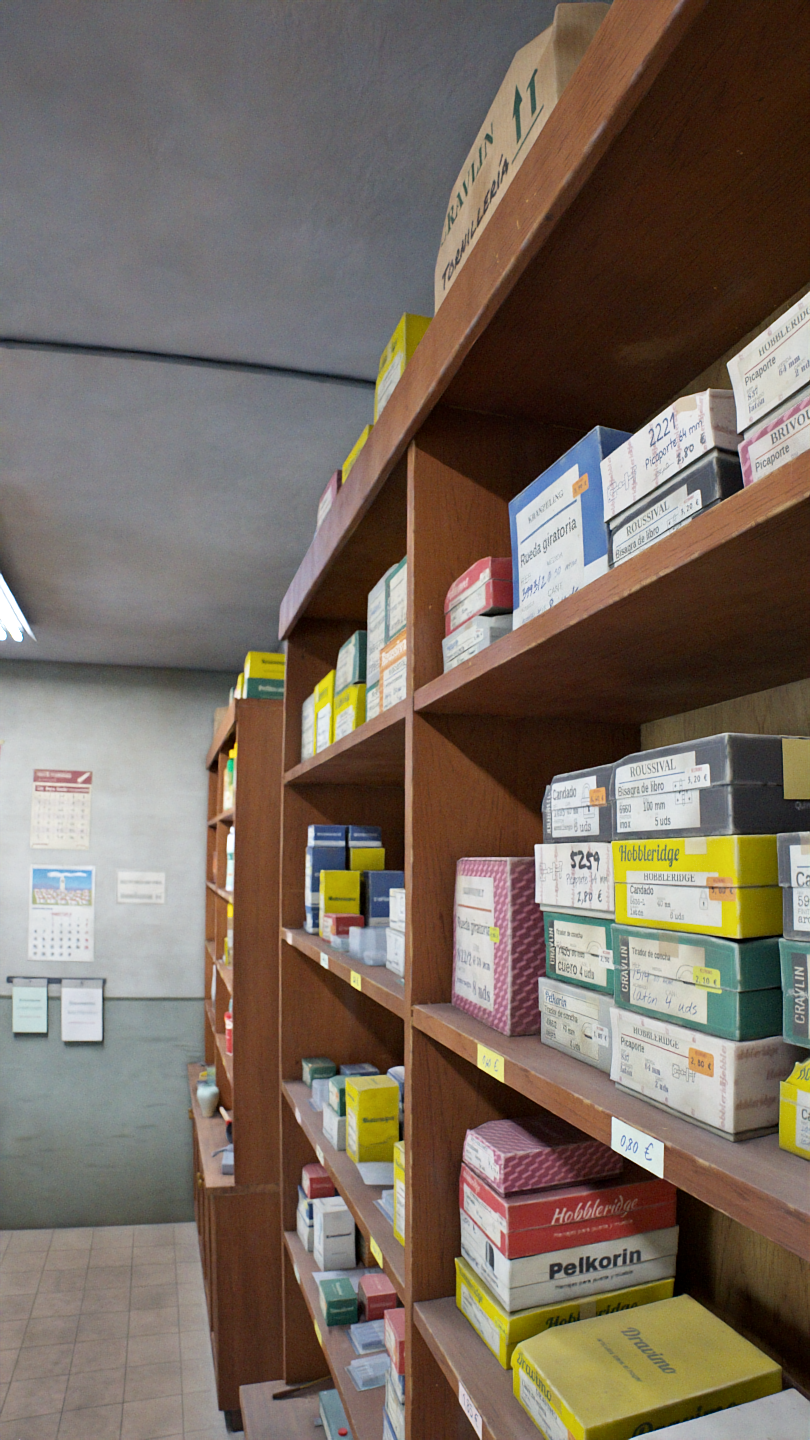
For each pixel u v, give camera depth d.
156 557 2.672
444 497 0.859
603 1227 0.657
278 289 1.351
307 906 1.496
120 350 1.508
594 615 0.484
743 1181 0.320
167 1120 3.952
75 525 2.376
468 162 0.772
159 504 2.253
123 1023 3.965
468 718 0.830
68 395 1.659
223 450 1.949
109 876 4.056
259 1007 2.583
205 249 1.237
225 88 0.928
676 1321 0.600
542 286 0.671
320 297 1.377
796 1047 0.382
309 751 1.560
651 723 0.871
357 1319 1.166
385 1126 1.114
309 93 0.942
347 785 1.666
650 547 0.423
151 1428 2.332
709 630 0.512
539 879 0.621
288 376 1.605
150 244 1.215
